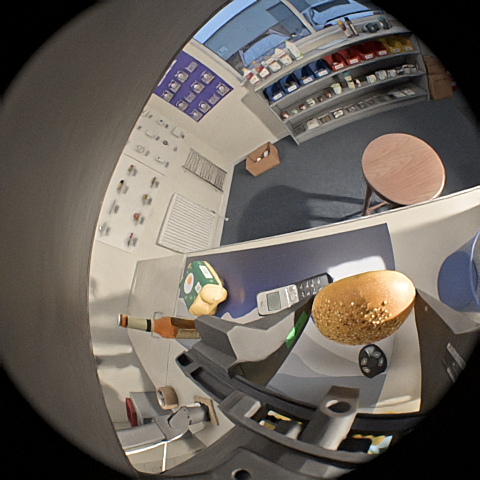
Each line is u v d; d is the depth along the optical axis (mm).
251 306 304
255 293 311
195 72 1181
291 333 81
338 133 1293
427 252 108
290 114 1401
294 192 1512
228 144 2251
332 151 1303
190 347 380
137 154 1454
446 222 86
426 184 215
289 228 1413
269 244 336
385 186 329
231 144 2245
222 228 2181
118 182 1280
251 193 2011
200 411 212
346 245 215
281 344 76
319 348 178
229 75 1224
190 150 2039
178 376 363
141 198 1447
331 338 74
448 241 80
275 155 1797
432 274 93
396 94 626
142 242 1404
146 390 932
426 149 206
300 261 268
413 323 92
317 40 600
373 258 175
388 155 330
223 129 1994
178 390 334
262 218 1710
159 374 440
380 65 516
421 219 125
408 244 136
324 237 250
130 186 1372
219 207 2237
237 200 2176
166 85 1317
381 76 538
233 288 359
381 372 87
